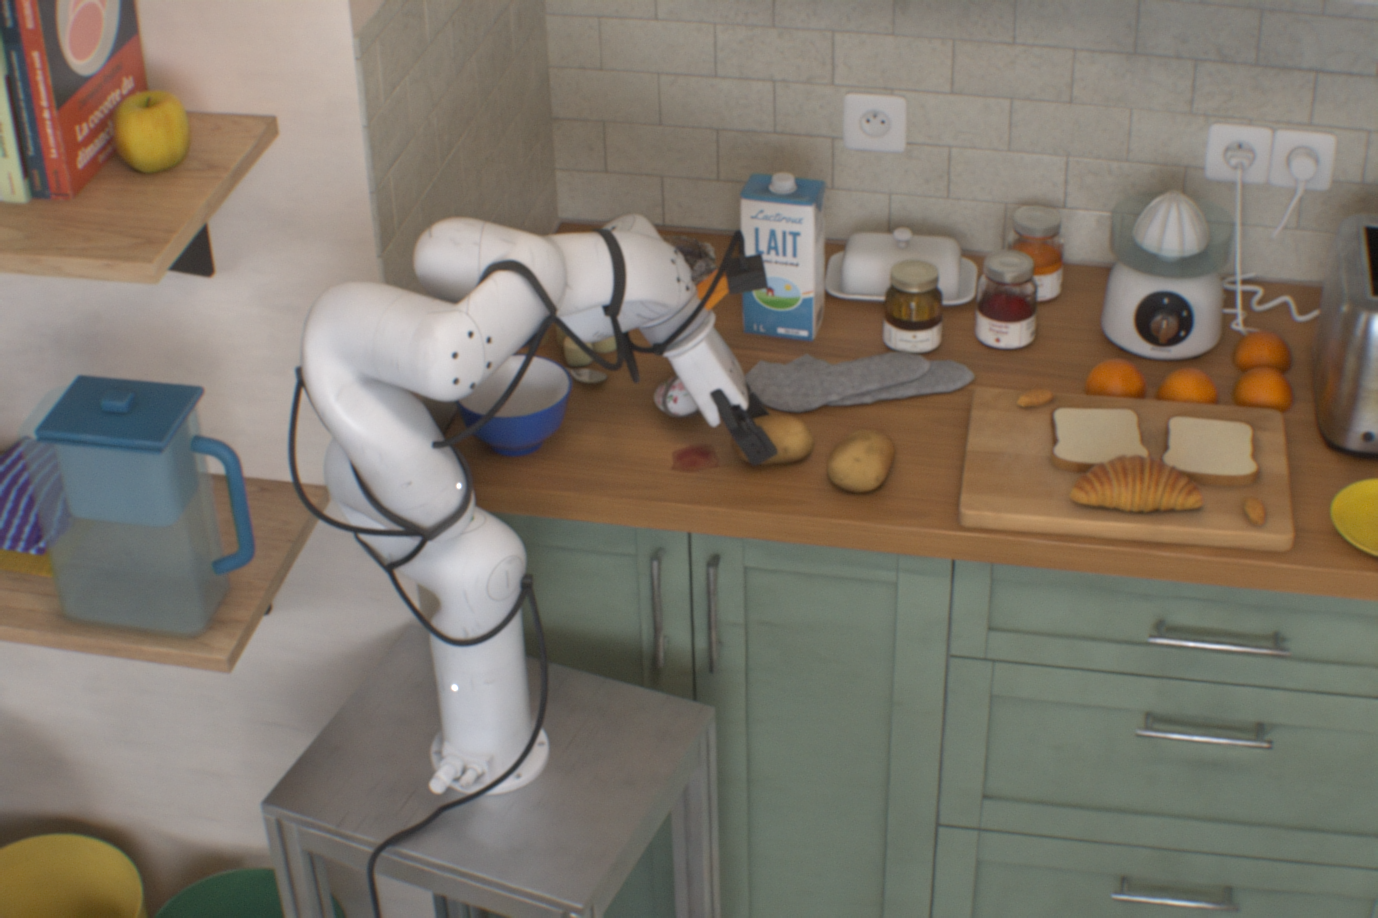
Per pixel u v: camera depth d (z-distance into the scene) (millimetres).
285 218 2214
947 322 2663
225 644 2175
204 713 2661
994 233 2785
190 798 2759
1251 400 2478
